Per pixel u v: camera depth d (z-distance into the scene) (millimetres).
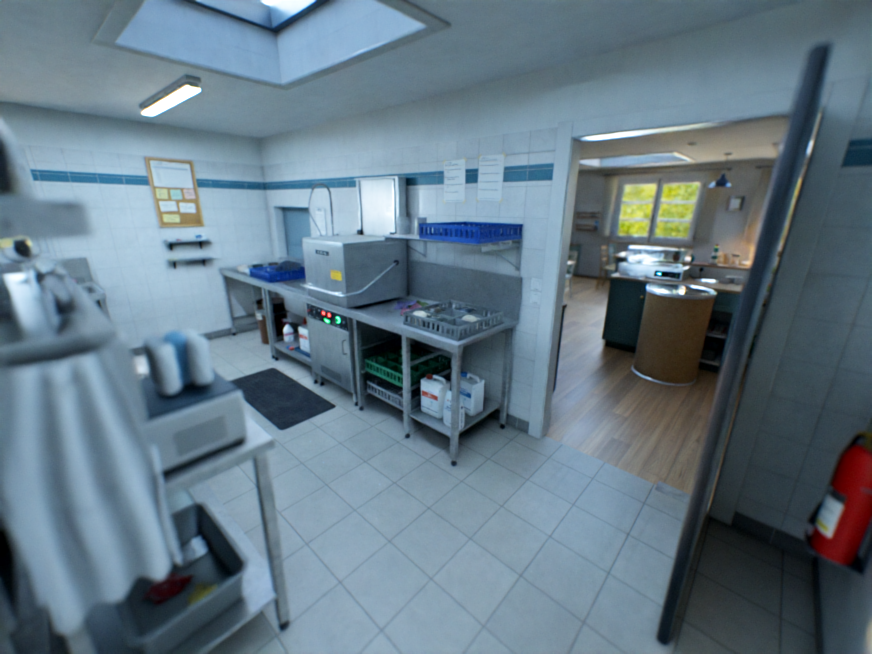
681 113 1845
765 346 1819
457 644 1514
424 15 1588
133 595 1488
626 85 1983
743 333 1125
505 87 2428
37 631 1324
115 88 2770
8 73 2509
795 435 1827
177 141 4157
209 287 4681
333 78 2446
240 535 1752
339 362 3200
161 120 3827
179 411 1127
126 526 1011
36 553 866
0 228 764
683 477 2451
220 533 1598
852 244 1575
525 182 2472
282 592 1506
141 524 1006
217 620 1403
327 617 1607
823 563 1742
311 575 1784
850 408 1683
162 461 1115
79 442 886
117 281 4027
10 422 814
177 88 2571
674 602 1447
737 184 6941
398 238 2791
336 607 1646
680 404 3346
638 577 1793
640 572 1817
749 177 6814
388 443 2757
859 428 1679
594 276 9002
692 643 1534
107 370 909
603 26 1715
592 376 3870
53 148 3509
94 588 991
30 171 3440
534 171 2415
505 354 2768
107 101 3140
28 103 3281
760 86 1656
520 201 2524
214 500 1955
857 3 1445
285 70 2518
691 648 1517
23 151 3388
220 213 4603
